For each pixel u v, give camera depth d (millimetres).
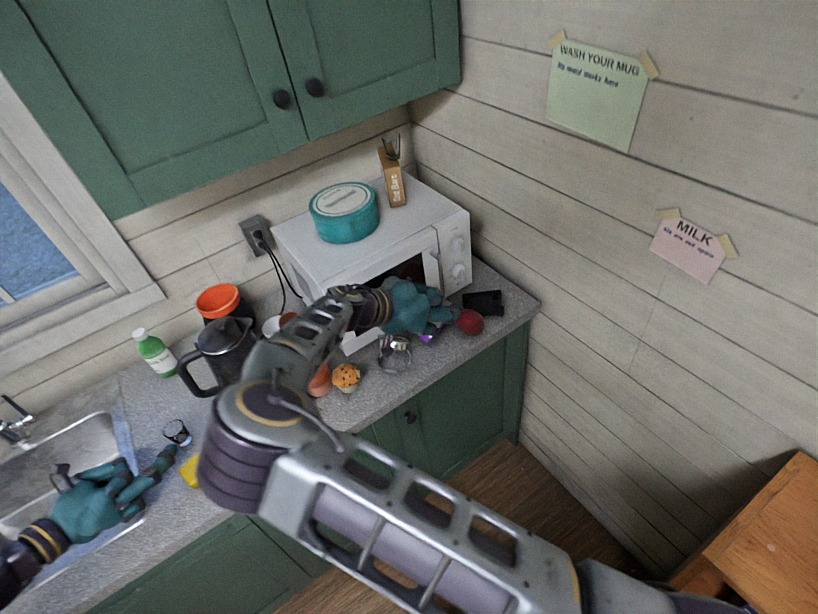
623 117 828
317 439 440
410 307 956
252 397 441
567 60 868
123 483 928
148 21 725
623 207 928
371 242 1171
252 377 500
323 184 1414
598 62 817
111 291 1228
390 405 1154
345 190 1213
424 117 1384
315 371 694
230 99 854
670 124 765
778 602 684
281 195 1355
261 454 407
